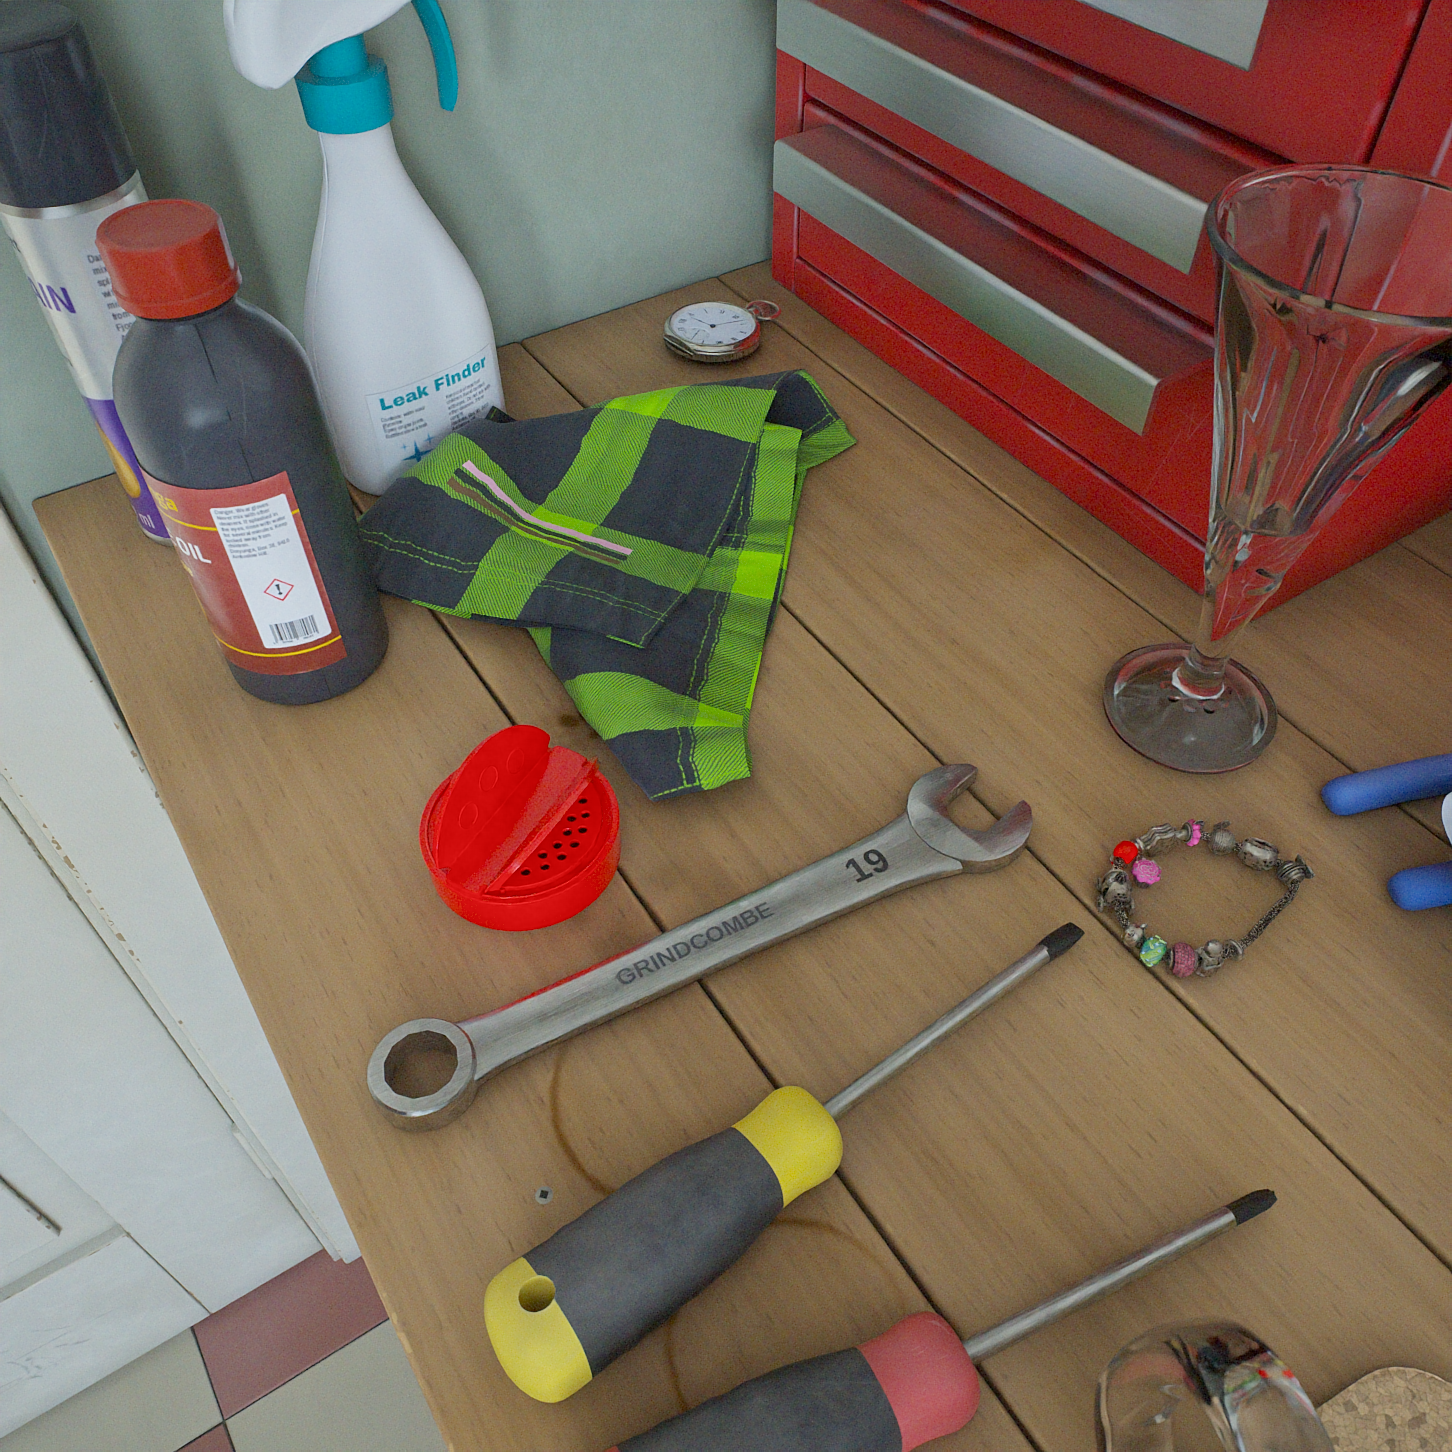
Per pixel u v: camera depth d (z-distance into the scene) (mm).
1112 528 538
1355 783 428
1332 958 397
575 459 556
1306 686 477
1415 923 405
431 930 404
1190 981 391
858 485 562
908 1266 335
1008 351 547
